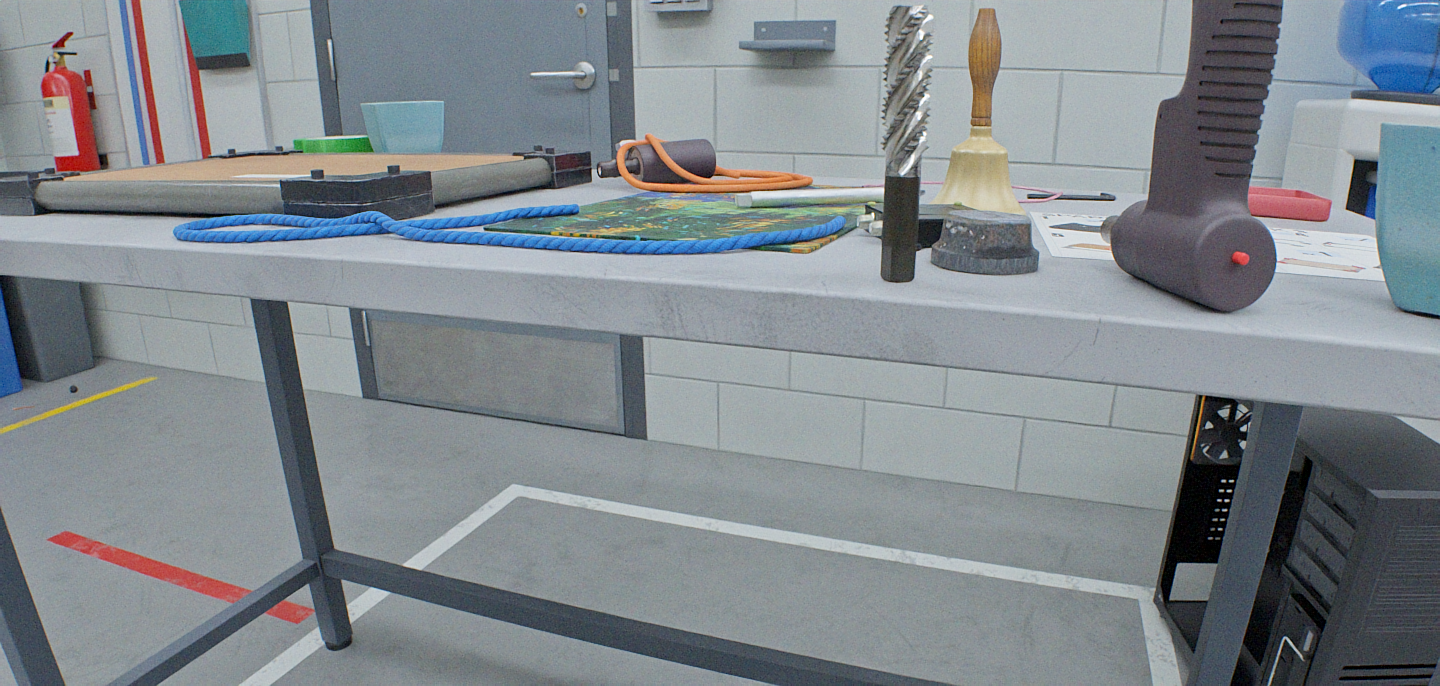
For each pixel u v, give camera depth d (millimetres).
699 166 852
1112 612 1561
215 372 2888
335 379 2693
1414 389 316
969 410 2033
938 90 1820
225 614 1212
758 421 2232
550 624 1239
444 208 684
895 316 380
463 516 1924
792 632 1514
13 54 2757
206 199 631
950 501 2014
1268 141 1633
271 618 1516
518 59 2119
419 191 633
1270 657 1154
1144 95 1686
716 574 1701
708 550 1793
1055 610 1572
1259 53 323
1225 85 333
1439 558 915
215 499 1974
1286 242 562
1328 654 972
